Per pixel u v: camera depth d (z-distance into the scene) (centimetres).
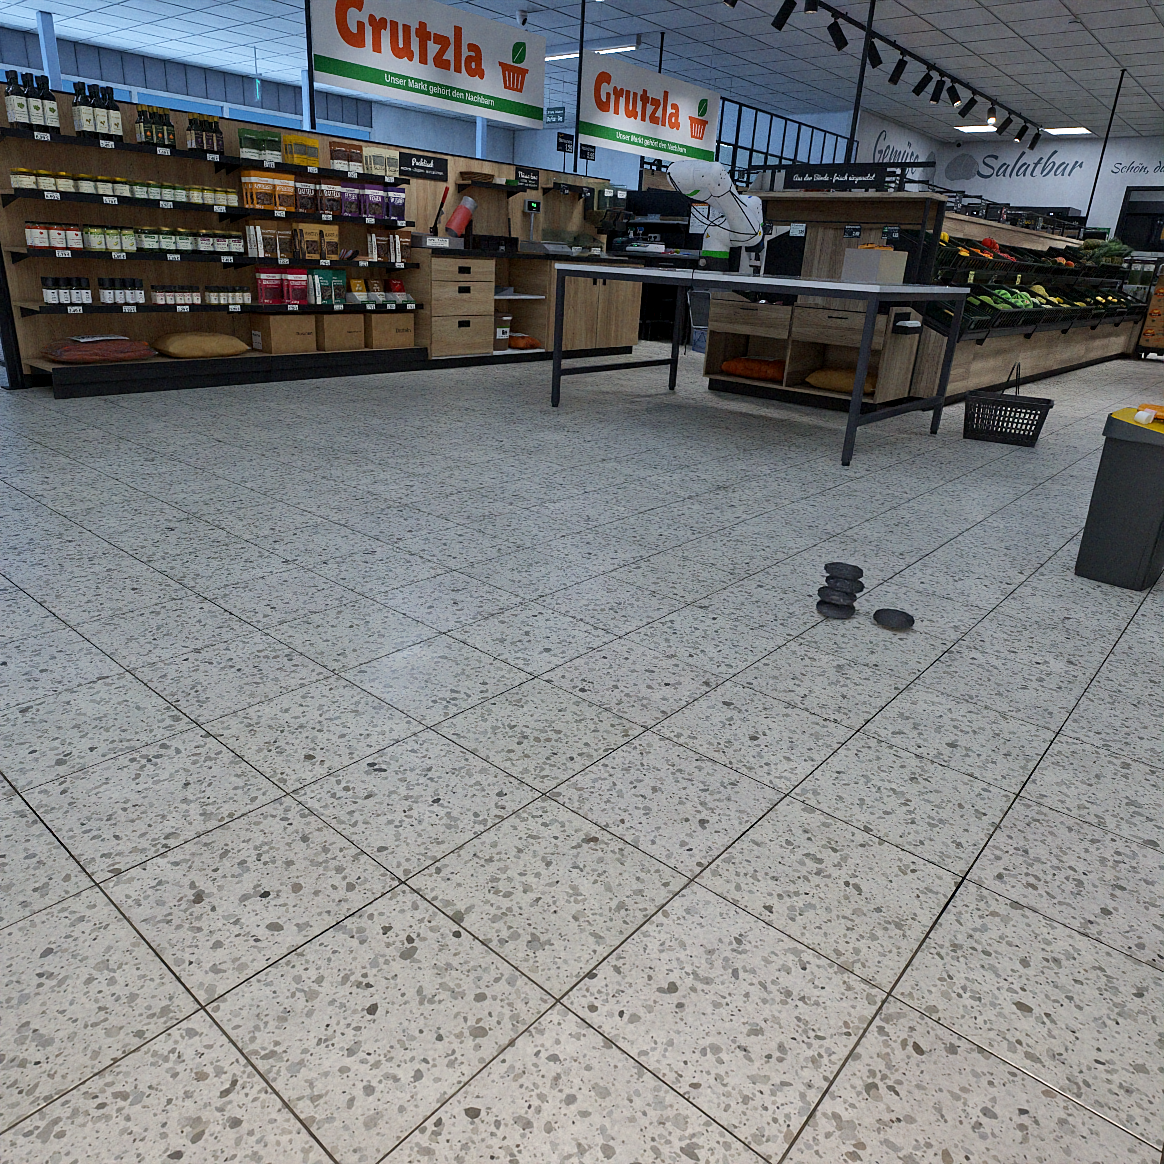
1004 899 125.7
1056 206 1523.2
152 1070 92.7
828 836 137.3
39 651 181.7
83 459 331.8
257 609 208.2
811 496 339.7
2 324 450.3
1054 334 753.1
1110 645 216.0
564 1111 90.9
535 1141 87.7
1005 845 137.6
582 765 152.5
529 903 119.5
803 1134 89.9
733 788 148.4
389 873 123.7
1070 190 1504.0
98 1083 91.0
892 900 124.2
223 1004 101.2
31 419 393.6
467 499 308.7
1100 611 238.1
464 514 291.2
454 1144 86.9
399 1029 99.3
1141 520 249.1
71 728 154.7
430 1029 99.5
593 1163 85.9
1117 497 251.8
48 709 160.3
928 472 392.1
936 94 1033.8
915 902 124.0
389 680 178.1
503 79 652.3
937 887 127.3
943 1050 100.6
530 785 146.1
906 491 356.0
